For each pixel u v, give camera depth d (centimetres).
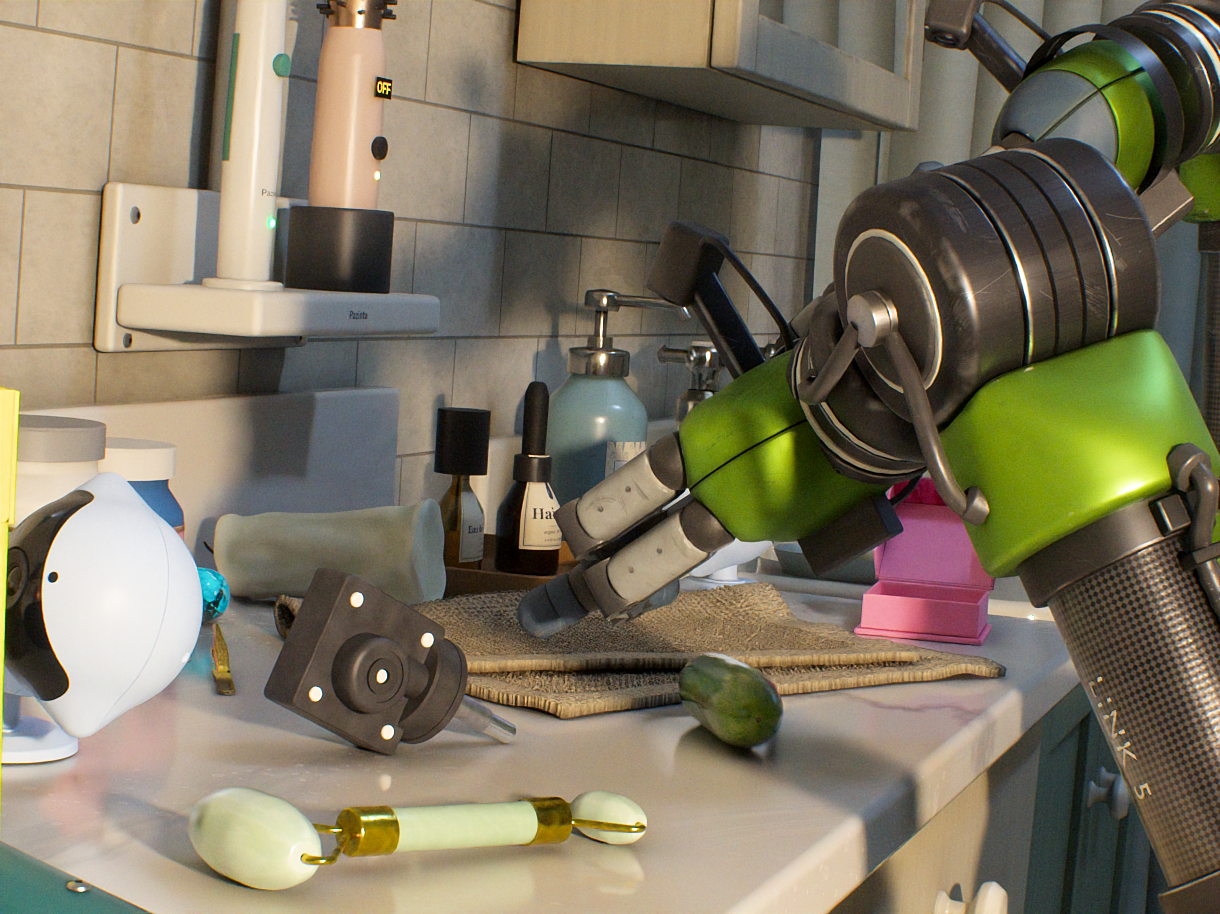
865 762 93.3
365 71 129.8
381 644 86.1
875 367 70.2
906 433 72.7
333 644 86.2
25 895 53.2
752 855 77.0
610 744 93.6
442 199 158.6
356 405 143.7
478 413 132.5
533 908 68.8
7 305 112.0
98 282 118.9
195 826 69.1
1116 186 68.2
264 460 133.3
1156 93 85.4
